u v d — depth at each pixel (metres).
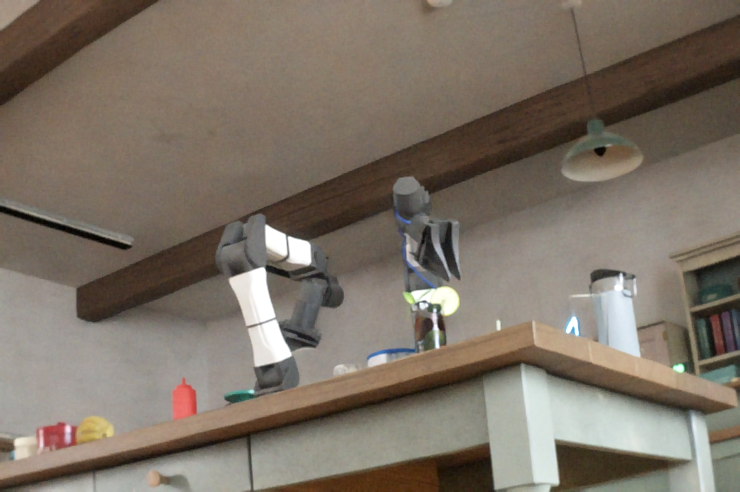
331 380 1.795
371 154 6.000
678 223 6.218
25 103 5.090
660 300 6.182
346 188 6.172
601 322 2.152
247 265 2.238
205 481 2.032
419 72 5.186
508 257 6.935
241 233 2.330
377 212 6.197
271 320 2.271
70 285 7.574
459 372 1.674
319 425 1.888
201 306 8.244
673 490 2.150
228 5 4.501
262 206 6.549
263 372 2.268
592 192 6.646
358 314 7.617
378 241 7.260
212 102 5.287
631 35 4.978
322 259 2.480
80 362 7.474
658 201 6.336
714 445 3.518
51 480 2.354
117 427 7.569
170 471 2.101
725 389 2.195
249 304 2.253
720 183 6.096
